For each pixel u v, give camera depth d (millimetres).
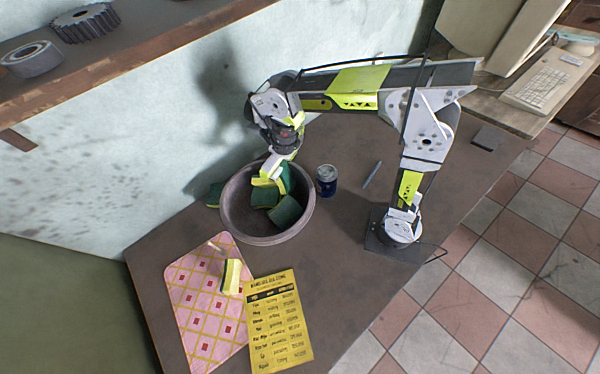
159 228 707
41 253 486
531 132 730
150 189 610
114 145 480
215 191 726
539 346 991
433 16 1002
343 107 294
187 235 681
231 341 514
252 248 633
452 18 842
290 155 499
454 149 731
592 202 1298
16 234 466
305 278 572
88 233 573
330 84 309
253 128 490
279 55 606
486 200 1384
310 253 605
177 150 588
